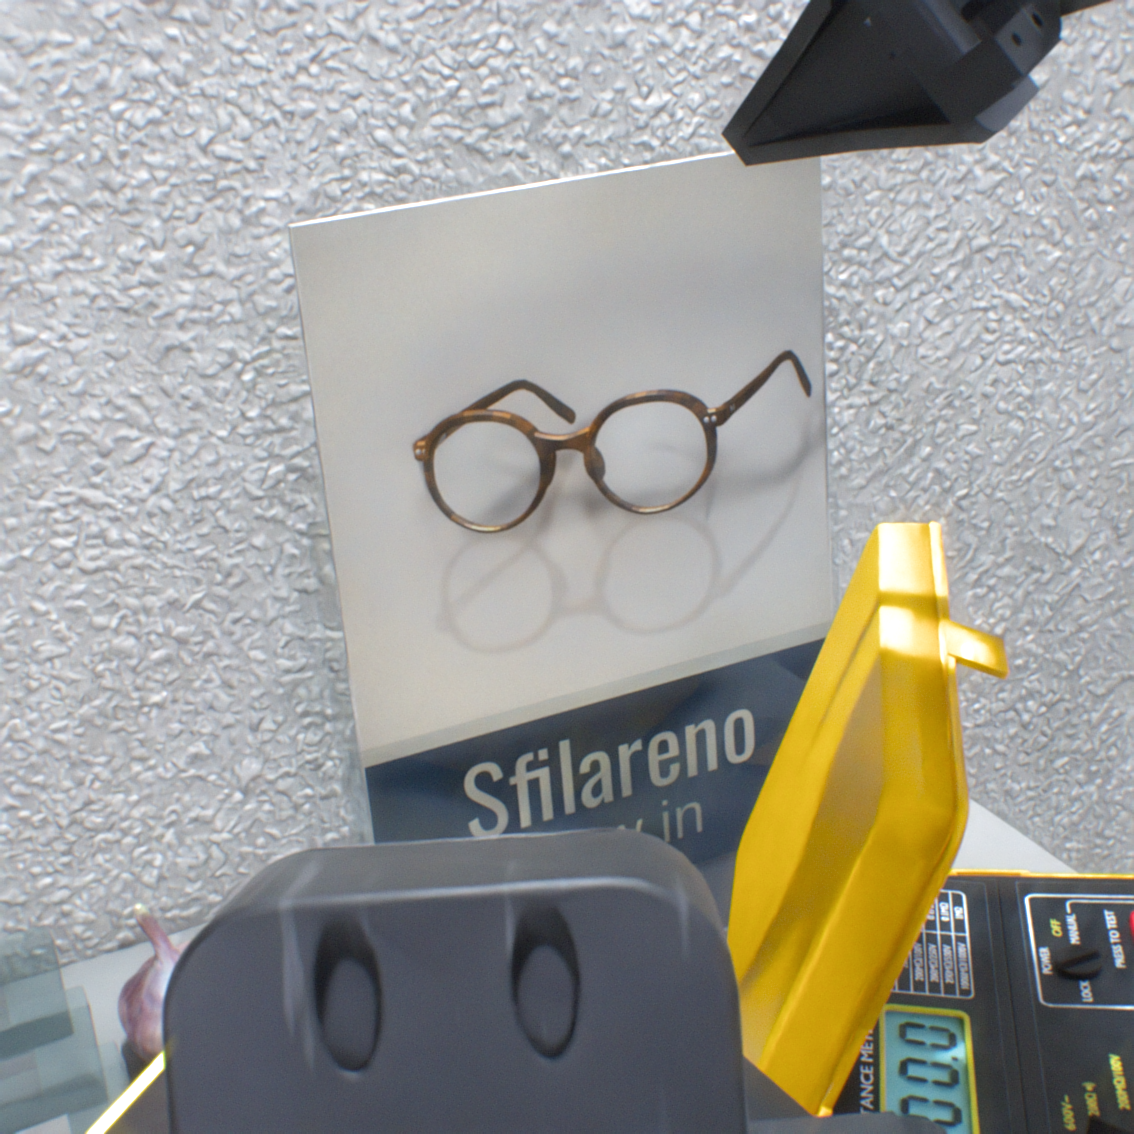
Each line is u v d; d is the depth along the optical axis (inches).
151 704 29.33
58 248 26.46
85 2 25.55
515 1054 5.77
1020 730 37.72
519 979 5.84
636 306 26.81
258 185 27.41
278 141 27.32
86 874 29.80
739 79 30.25
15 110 25.62
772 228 27.23
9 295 26.38
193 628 29.23
